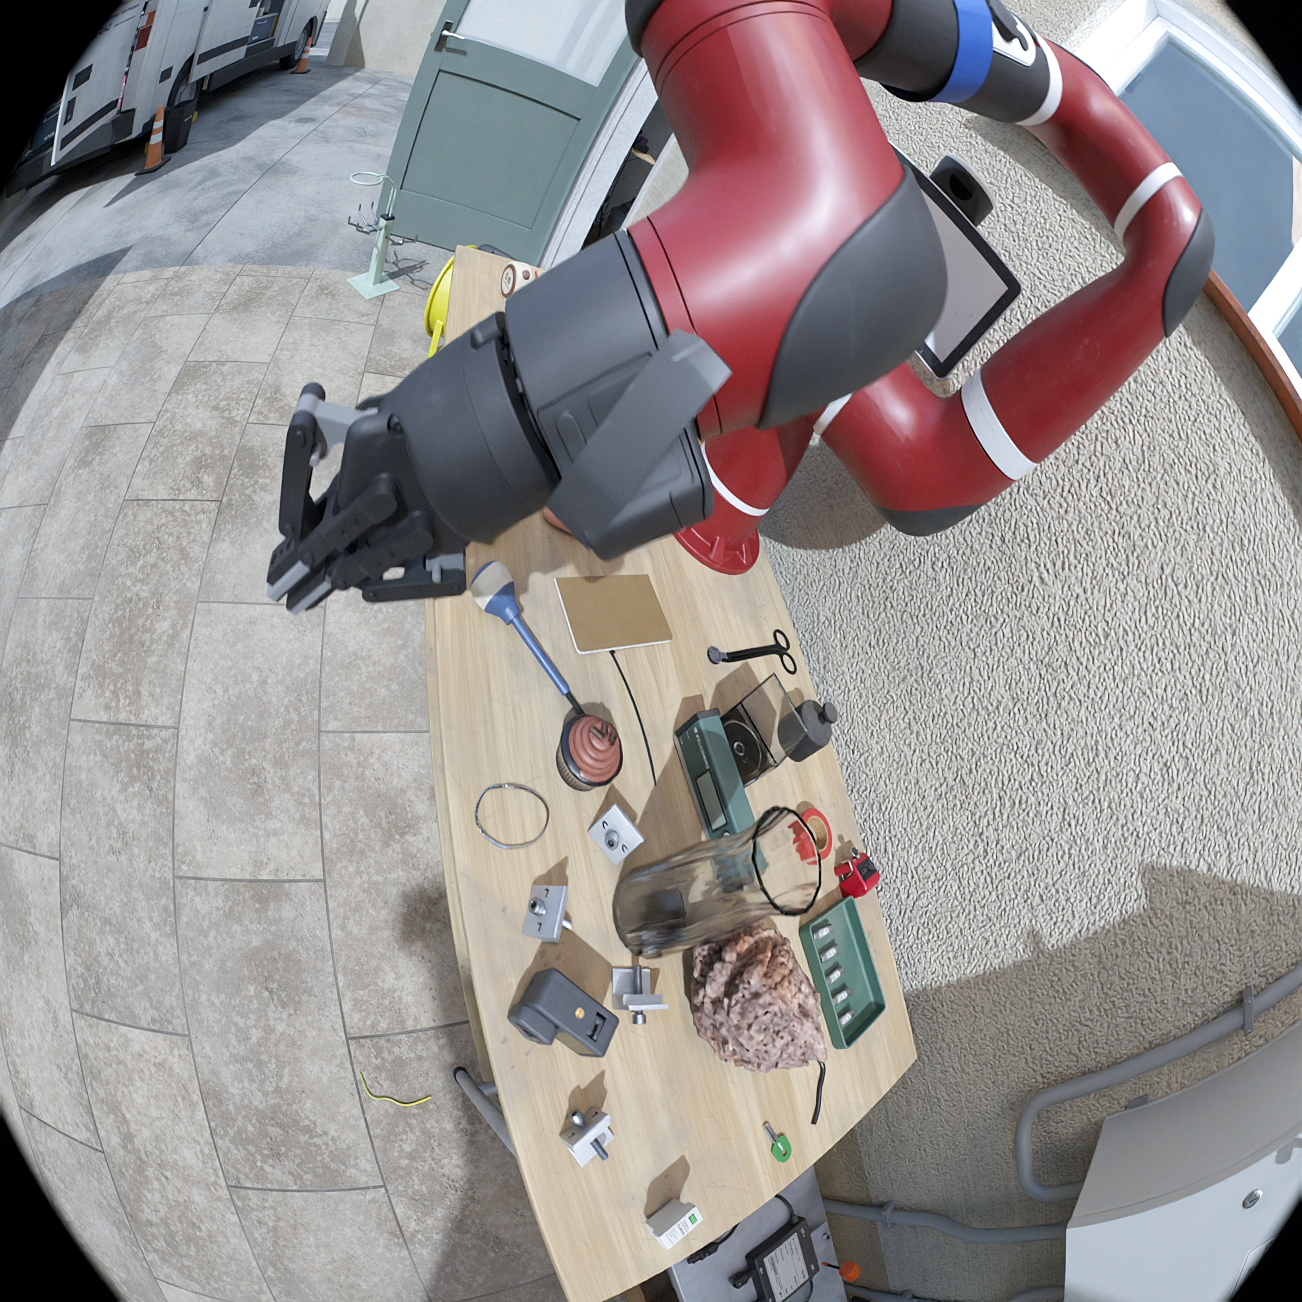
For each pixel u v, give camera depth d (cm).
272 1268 30.4
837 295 13.9
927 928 61.1
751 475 67.2
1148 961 33.1
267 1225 36.8
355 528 18.5
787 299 14.2
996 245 49.7
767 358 15.4
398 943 87.8
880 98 60.8
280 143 174.3
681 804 54.0
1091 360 27.9
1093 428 42.5
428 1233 57.9
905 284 13.9
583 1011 33.9
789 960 39.3
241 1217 33.5
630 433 15.9
